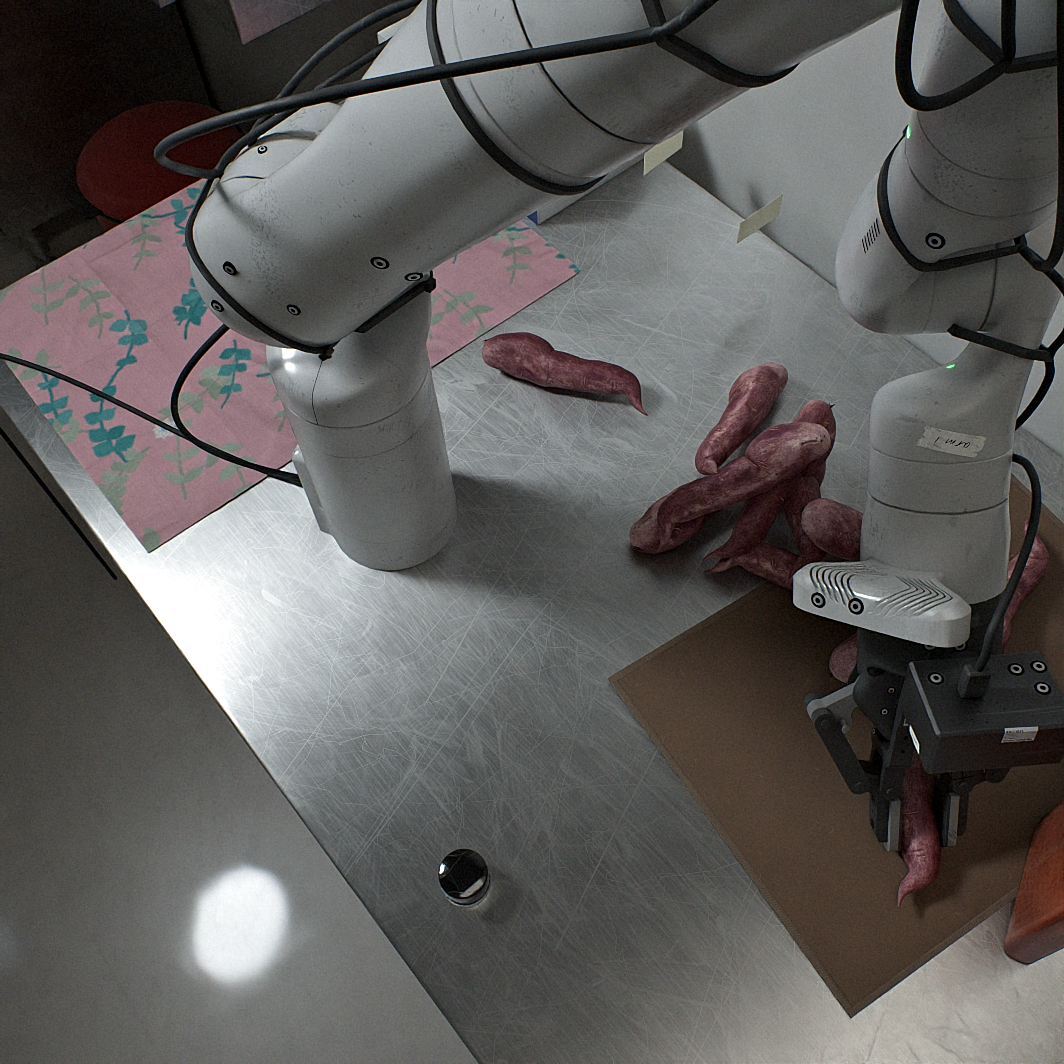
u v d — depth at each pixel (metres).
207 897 1.468
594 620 0.761
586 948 0.655
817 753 0.704
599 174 0.414
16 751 1.582
